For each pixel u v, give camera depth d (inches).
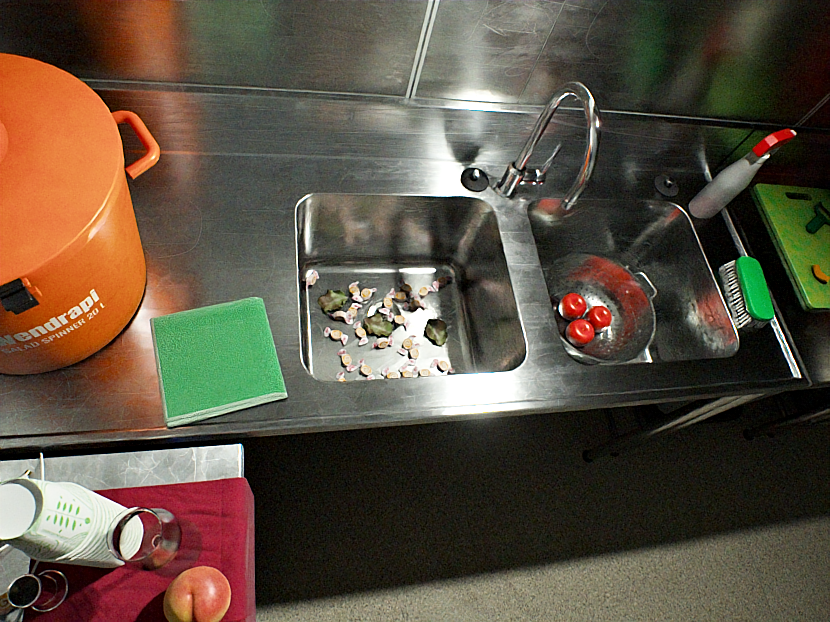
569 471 74.33
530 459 74.00
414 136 45.17
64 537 20.70
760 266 48.03
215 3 33.44
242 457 33.71
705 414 58.96
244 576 30.68
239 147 43.60
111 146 27.55
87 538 22.21
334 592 61.95
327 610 60.97
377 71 39.84
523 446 74.65
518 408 38.66
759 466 80.61
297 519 64.73
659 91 45.27
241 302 37.80
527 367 40.66
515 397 39.34
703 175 54.80
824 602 72.86
